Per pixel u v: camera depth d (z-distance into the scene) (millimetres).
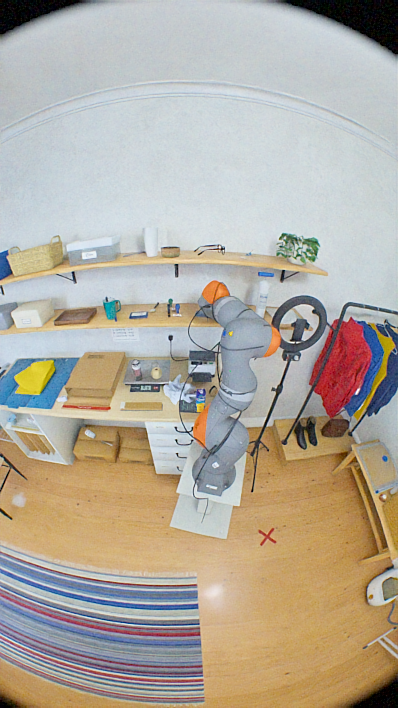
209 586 1056
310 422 1868
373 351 1088
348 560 1008
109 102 585
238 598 961
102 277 1299
